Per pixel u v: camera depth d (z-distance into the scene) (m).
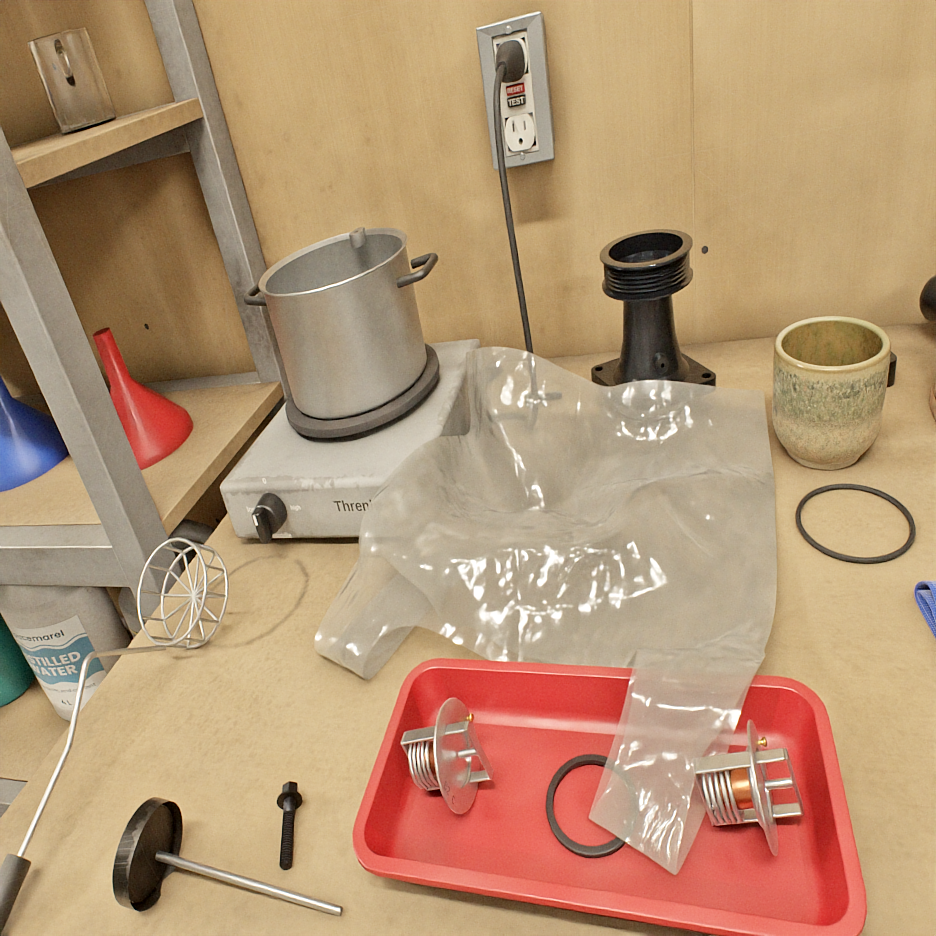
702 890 0.347
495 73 0.684
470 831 0.398
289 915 0.386
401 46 0.744
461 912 0.367
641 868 0.361
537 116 0.691
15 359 1.109
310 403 0.662
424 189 0.808
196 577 0.592
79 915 0.414
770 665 0.442
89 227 0.957
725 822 0.364
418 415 0.669
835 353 0.598
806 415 0.553
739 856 0.355
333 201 0.844
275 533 0.633
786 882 0.341
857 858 0.315
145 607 0.721
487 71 0.685
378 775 0.405
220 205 0.840
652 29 0.676
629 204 0.755
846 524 0.524
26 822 0.477
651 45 0.682
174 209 0.908
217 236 0.860
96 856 0.444
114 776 0.492
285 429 0.710
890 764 0.377
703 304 0.782
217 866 0.419
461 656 0.506
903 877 0.334
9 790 1.054
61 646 1.053
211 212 0.847
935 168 0.665
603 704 0.430
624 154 0.733
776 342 0.577
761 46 0.659
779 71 0.664
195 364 1.016
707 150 0.711
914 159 0.667
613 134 0.727
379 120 0.786
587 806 0.394
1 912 0.410
